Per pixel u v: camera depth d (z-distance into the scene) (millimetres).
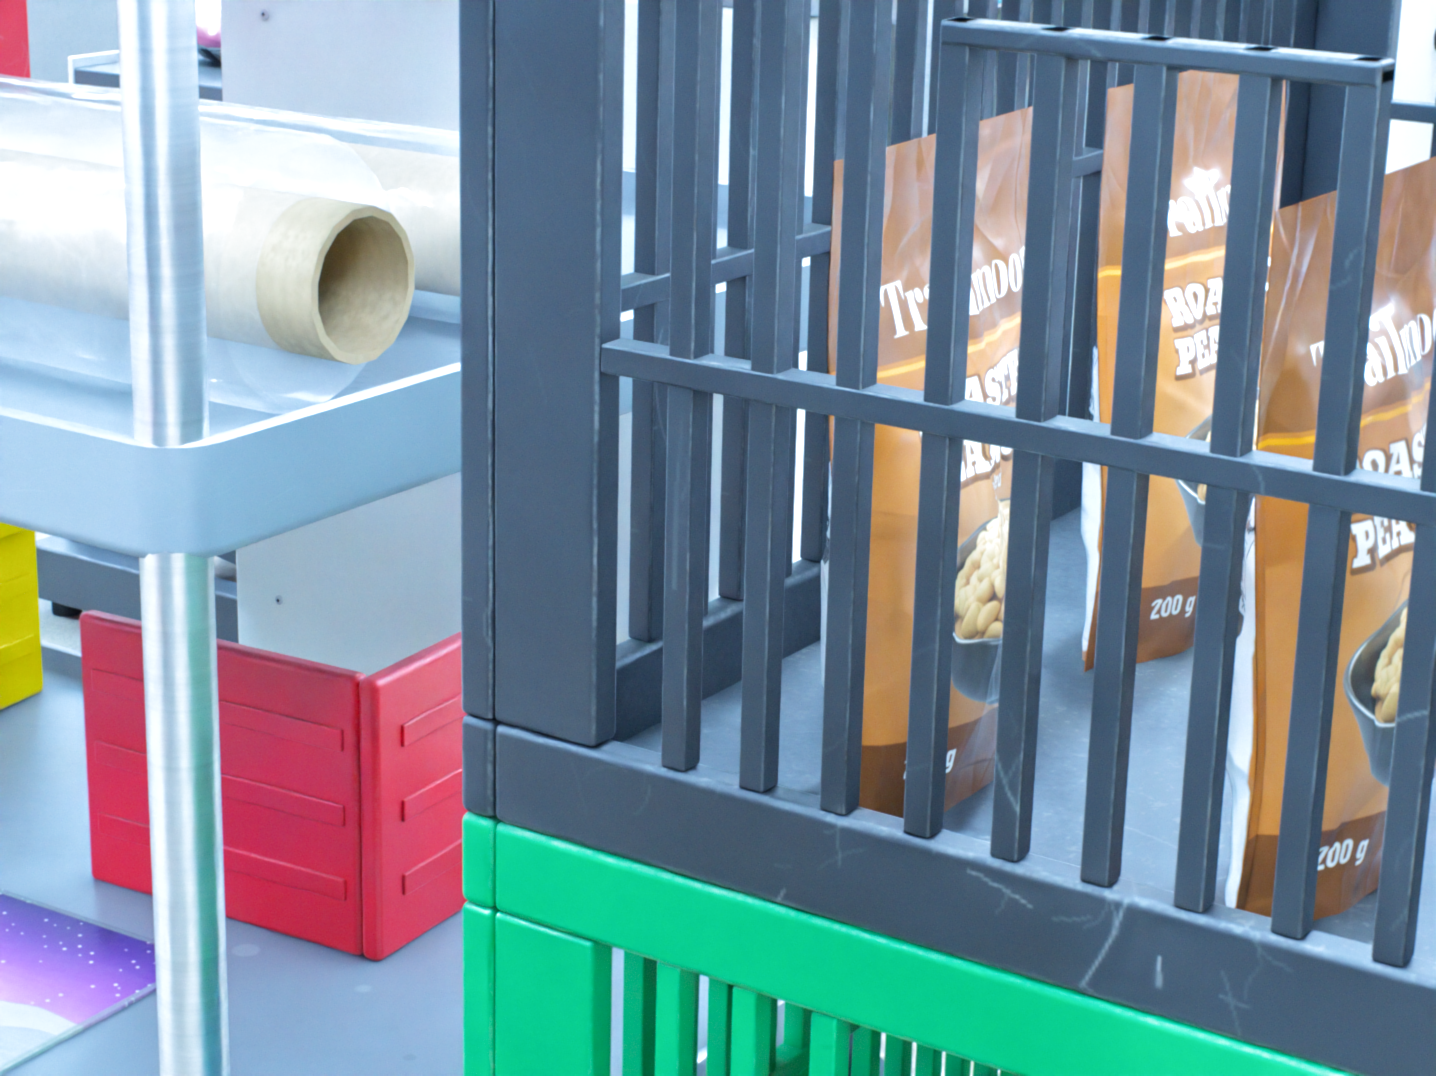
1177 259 878
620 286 722
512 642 759
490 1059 801
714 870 738
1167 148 623
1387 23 1177
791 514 894
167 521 898
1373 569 695
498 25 712
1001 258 784
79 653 1731
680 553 721
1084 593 976
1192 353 884
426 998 1340
